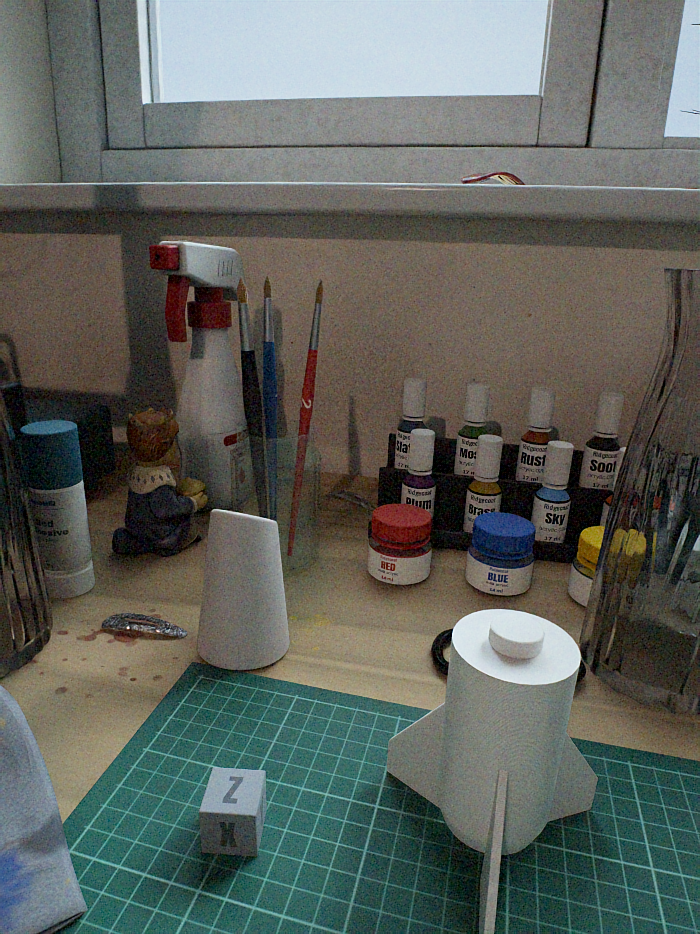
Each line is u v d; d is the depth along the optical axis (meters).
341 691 0.299
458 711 0.191
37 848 0.205
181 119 0.705
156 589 0.384
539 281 0.515
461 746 0.193
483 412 0.470
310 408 0.383
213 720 0.274
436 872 0.207
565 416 0.545
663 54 0.574
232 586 0.299
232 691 0.292
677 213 0.443
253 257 0.562
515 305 0.525
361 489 0.560
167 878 0.202
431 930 0.189
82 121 0.716
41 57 0.687
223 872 0.205
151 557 0.424
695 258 0.483
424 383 0.475
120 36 0.690
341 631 0.348
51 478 0.345
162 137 0.716
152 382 0.625
